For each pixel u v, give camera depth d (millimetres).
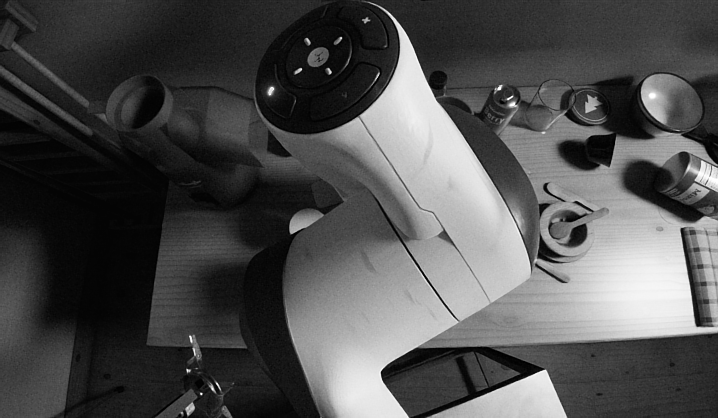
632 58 671
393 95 127
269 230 708
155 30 592
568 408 1360
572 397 1371
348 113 126
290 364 156
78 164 998
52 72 625
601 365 1397
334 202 706
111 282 1647
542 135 730
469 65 706
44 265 1342
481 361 1320
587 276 639
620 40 624
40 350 1295
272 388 1462
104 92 761
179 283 688
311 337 155
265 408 1440
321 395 157
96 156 919
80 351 1482
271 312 159
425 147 137
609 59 678
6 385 1136
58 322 1392
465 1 550
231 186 652
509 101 625
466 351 1334
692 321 600
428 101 141
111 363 1532
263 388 1464
